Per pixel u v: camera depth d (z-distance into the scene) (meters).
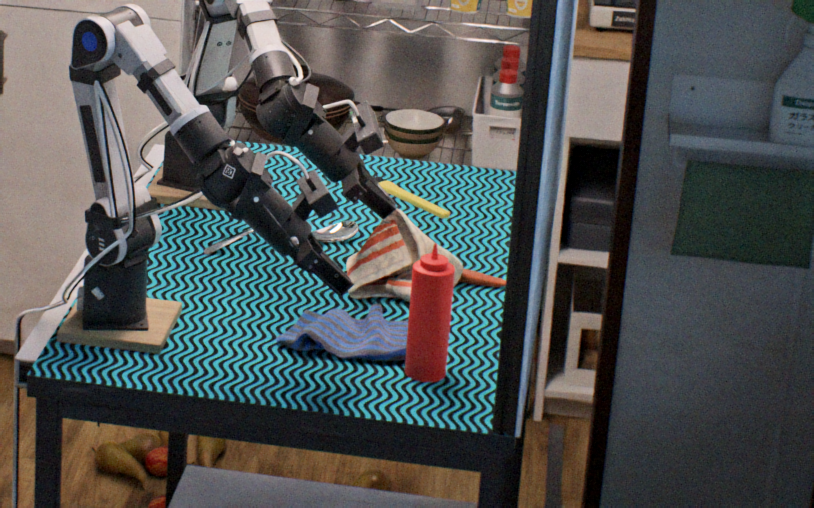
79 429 4.636
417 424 2.899
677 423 3.495
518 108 4.671
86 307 3.086
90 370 3.000
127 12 3.007
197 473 4.025
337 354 3.062
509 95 4.650
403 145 4.689
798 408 3.457
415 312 2.989
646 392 3.486
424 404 2.953
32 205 4.758
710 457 3.506
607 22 4.516
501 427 2.886
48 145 4.707
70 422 4.663
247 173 2.910
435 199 3.634
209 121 2.940
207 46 3.468
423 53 5.000
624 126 3.398
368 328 3.107
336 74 5.046
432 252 2.978
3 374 4.855
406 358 3.025
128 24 2.977
